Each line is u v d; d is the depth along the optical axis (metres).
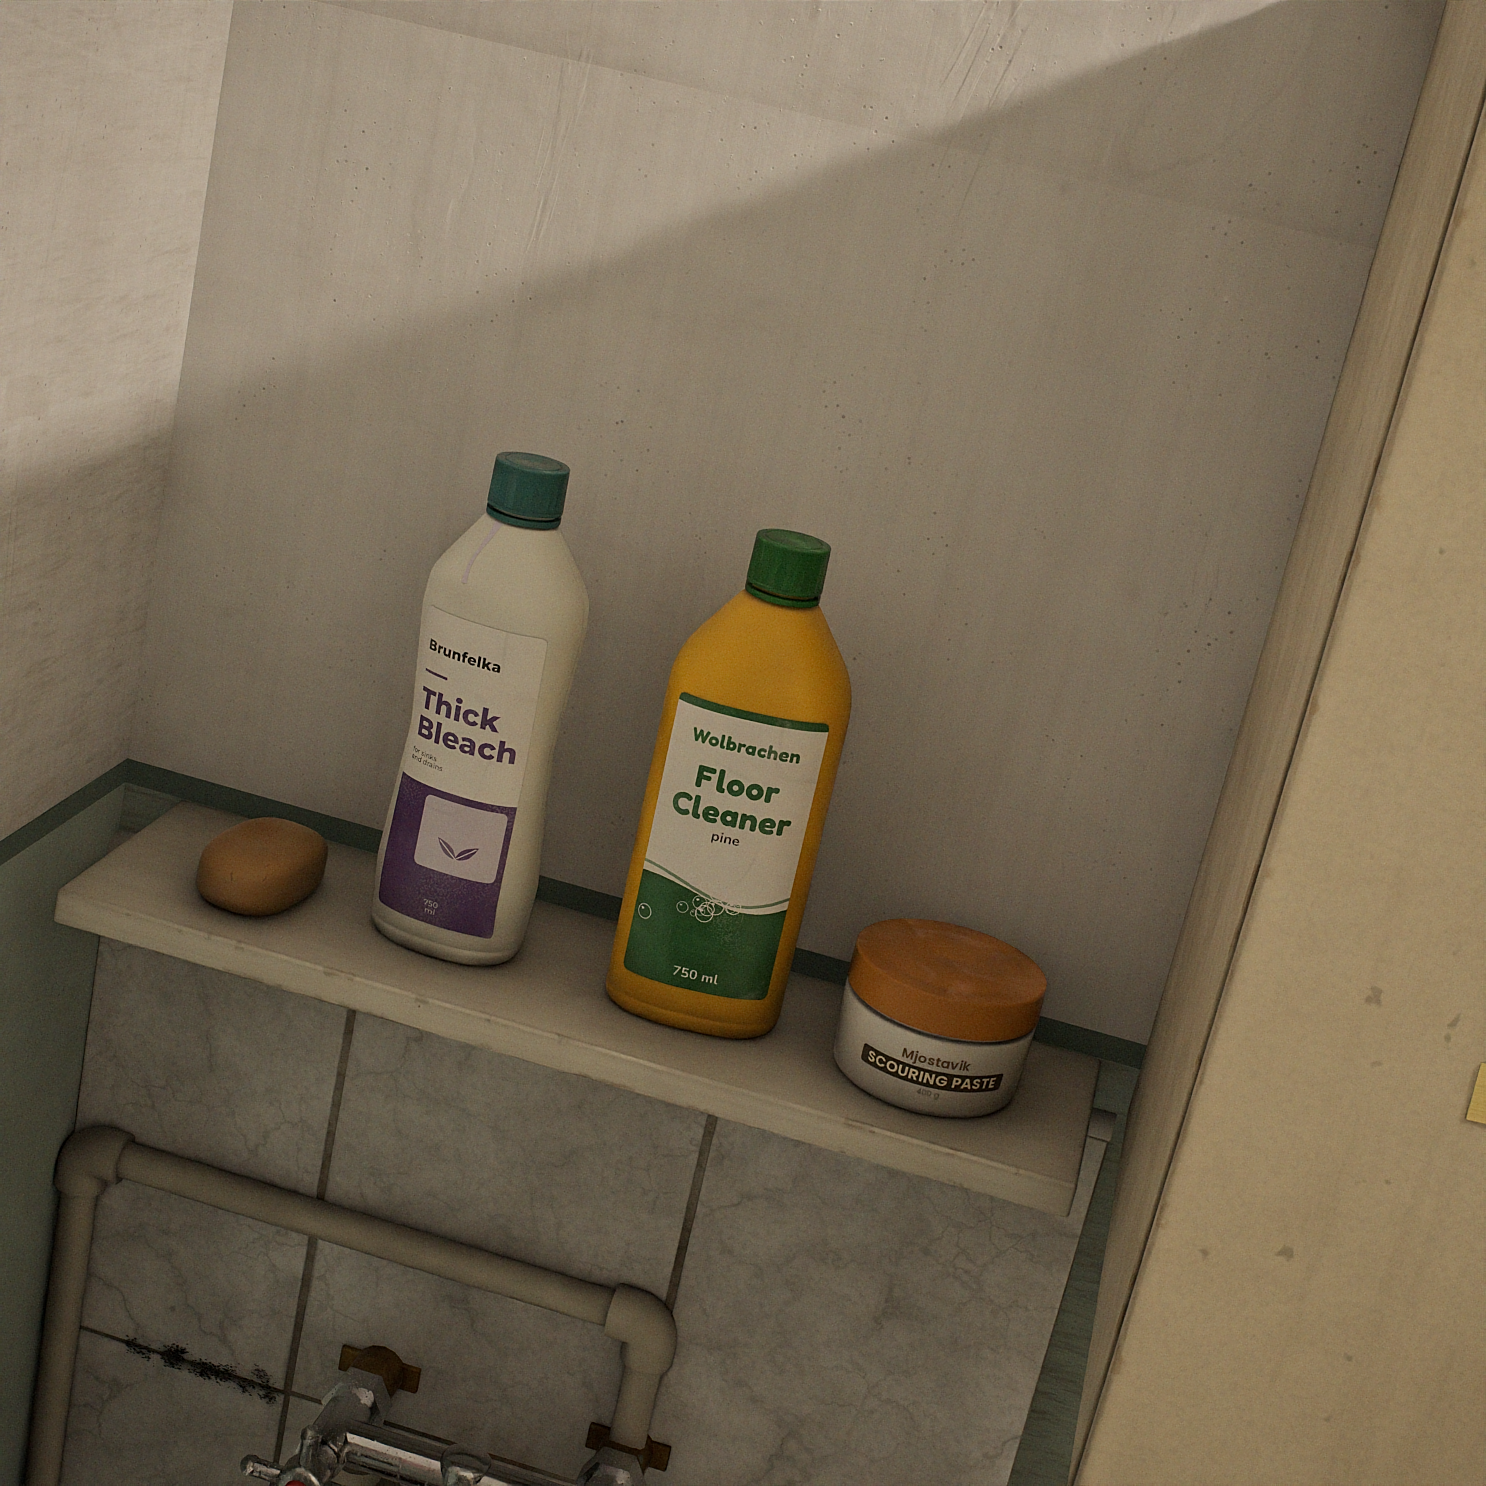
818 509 1.248
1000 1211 1.324
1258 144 1.155
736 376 1.237
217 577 1.326
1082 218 1.181
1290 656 0.990
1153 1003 1.284
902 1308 1.352
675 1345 1.372
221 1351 1.453
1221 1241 0.900
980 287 1.200
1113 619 1.232
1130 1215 1.040
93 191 1.143
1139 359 1.194
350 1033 1.377
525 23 1.210
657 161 1.216
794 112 1.195
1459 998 0.857
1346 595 0.827
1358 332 1.117
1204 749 1.241
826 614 1.262
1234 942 0.887
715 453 1.251
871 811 1.287
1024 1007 1.186
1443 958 0.854
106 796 1.350
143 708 1.357
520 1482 1.340
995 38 1.167
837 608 1.260
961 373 1.214
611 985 1.235
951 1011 1.171
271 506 1.308
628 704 1.298
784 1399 1.384
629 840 1.319
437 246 1.250
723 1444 1.400
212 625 1.334
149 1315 1.456
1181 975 1.149
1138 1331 0.917
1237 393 1.189
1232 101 1.152
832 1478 1.392
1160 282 1.182
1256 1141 0.887
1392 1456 0.910
